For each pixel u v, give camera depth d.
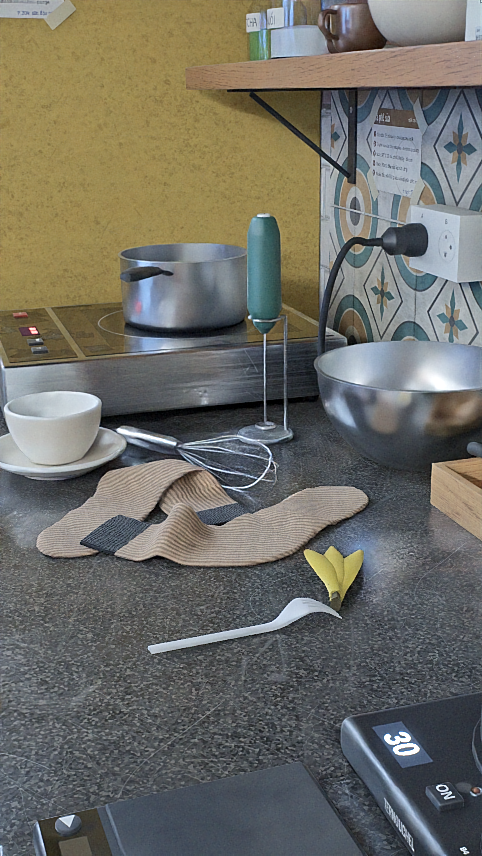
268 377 1.276
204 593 0.829
